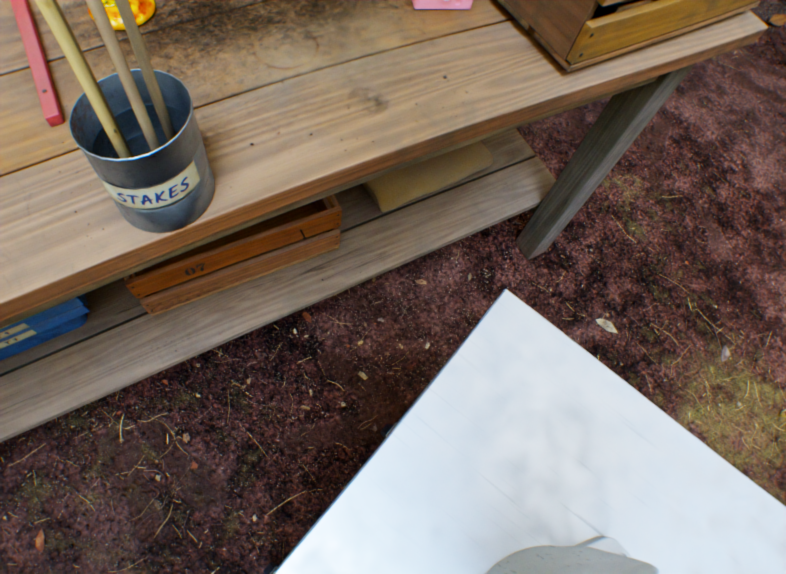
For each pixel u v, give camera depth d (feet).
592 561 1.034
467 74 2.000
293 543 3.524
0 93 1.718
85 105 1.307
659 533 1.237
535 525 1.218
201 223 1.593
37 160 1.618
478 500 1.231
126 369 3.272
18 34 1.849
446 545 1.178
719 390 4.407
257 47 1.940
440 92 1.938
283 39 1.971
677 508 1.269
